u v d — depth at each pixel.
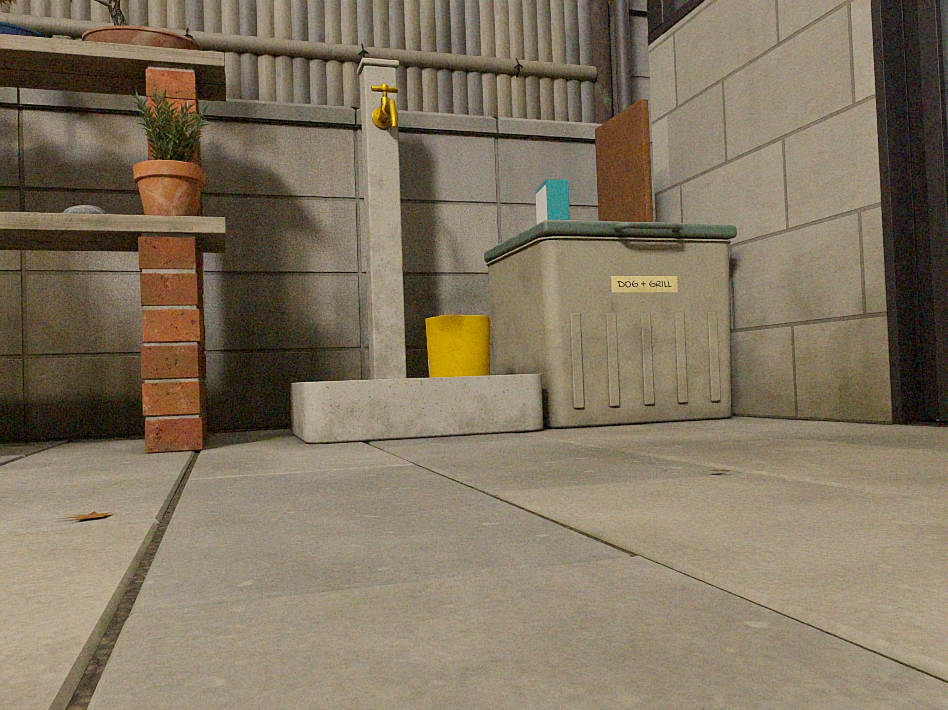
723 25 1.869
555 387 1.642
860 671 0.287
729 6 1.846
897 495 0.681
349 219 2.102
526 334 1.757
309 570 0.478
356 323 2.097
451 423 1.527
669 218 2.118
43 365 1.871
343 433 1.464
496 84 2.279
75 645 0.352
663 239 1.711
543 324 1.660
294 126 2.069
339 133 2.104
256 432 1.920
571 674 0.294
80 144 1.913
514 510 0.667
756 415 1.790
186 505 0.759
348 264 2.097
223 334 1.996
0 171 1.860
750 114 1.783
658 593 0.396
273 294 2.036
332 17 2.137
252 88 2.067
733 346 1.865
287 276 2.049
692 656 0.308
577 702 0.269
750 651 0.311
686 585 0.409
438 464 1.051
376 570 0.472
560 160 2.293
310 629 0.358
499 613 0.372
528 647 0.324
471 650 0.323
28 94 1.871
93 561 0.526
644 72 2.388
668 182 2.118
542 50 2.321
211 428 1.978
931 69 1.338
